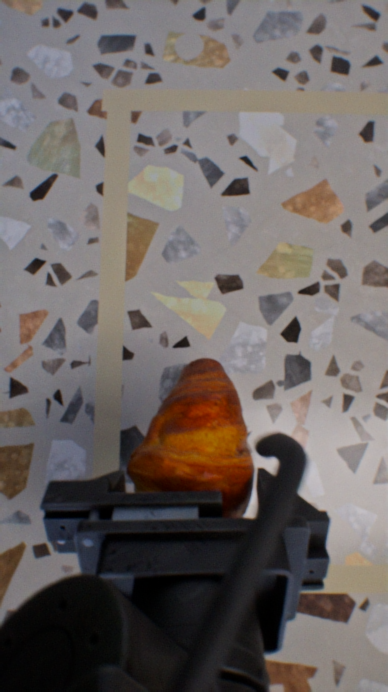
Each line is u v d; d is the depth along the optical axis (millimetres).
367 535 394
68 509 205
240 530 189
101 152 443
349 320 416
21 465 410
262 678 151
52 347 422
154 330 421
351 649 383
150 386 415
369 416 406
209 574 175
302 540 193
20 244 435
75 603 117
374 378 410
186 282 425
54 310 426
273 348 416
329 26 452
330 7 454
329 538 395
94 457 409
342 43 449
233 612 63
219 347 417
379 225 426
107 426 412
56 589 126
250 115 443
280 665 384
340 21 452
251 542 69
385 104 440
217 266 426
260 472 259
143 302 424
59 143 446
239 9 457
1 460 411
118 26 459
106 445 410
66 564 399
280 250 426
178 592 170
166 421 262
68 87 453
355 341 414
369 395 408
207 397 262
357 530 395
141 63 453
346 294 419
